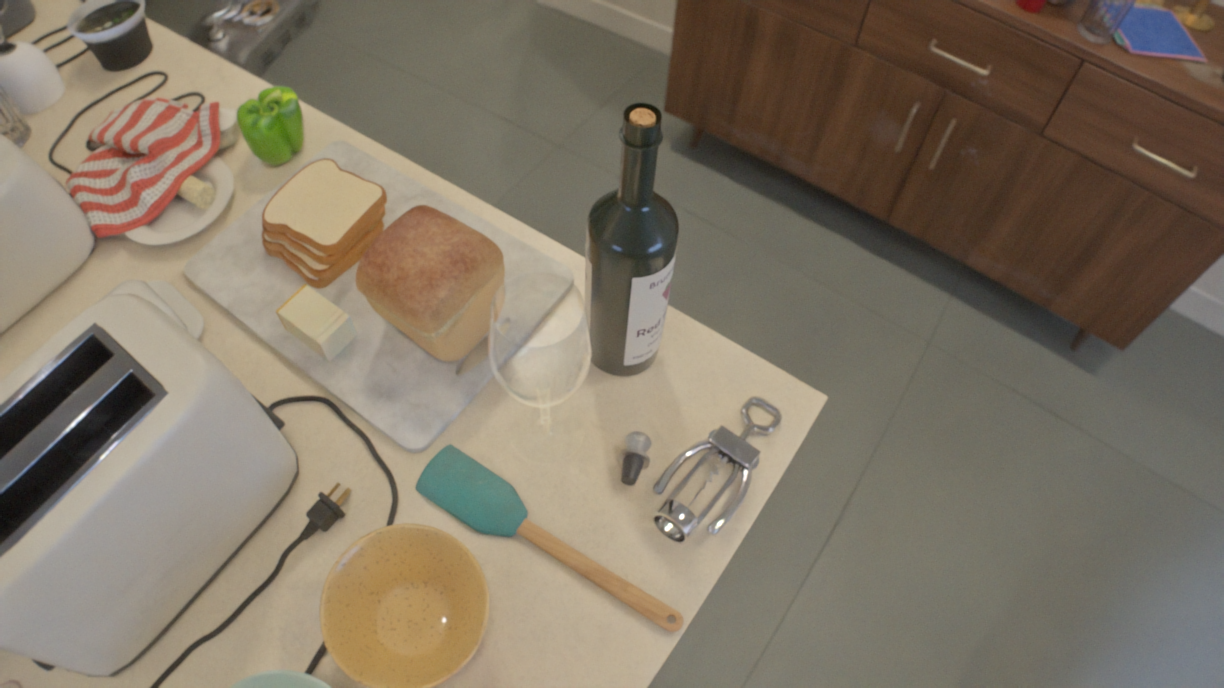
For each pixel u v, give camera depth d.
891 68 1.599
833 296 1.967
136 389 0.531
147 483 0.492
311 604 0.614
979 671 1.439
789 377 0.755
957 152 1.643
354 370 0.732
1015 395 1.813
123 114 0.911
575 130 2.289
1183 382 1.848
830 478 1.681
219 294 0.778
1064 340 1.913
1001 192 1.641
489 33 2.567
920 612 1.510
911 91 1.608
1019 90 1.445
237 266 0.800
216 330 0.766
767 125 1.935
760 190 2.172
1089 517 1.631
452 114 2.319
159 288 0.779
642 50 2.530
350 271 0.800
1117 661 1.445
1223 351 1.911
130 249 0.825
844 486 1.671
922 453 1.720
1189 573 1.553
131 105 0.925
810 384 1.817
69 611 0.474
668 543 0.658
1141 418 1.783
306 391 0.729
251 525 0.626
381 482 0.680
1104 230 1.534
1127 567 1.562
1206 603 1.514
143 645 0.565
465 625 0.581
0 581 0.428
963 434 1.749
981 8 1.375
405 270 0.660
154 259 0.817
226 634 0.595
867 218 2.128
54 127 0.946
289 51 2.506
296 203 0.784
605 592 0.632
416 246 0.671
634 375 0.752
